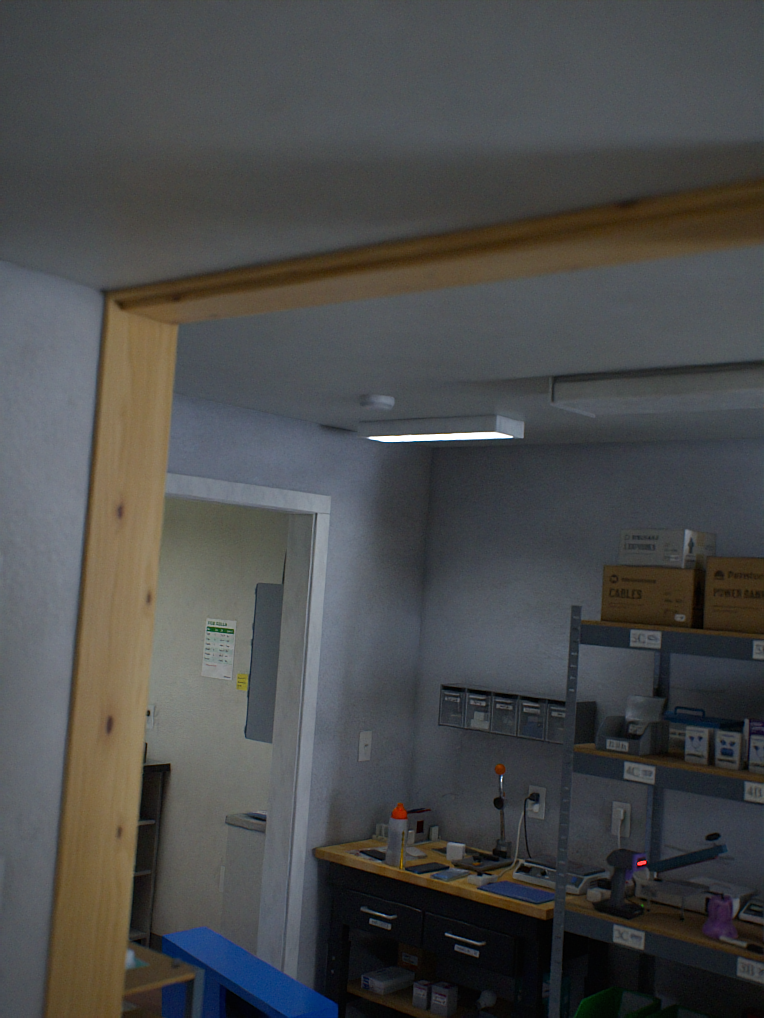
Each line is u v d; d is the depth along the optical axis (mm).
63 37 1391
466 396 3709
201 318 2666
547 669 4637
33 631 2512
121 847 2663
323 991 4636
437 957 4843
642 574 3784
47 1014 2529
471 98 1479
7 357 2461
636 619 3783
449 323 2719
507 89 1446
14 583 2477
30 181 1920
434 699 4973
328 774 4645
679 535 3732
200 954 4362
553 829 4555
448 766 4895
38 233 2217
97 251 2313
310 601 4545
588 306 2476
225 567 5864
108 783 2635
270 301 2458
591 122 1528
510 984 4614
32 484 2507
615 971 4340
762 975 3386
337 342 3018
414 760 5010
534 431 4384
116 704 2648
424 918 4250
